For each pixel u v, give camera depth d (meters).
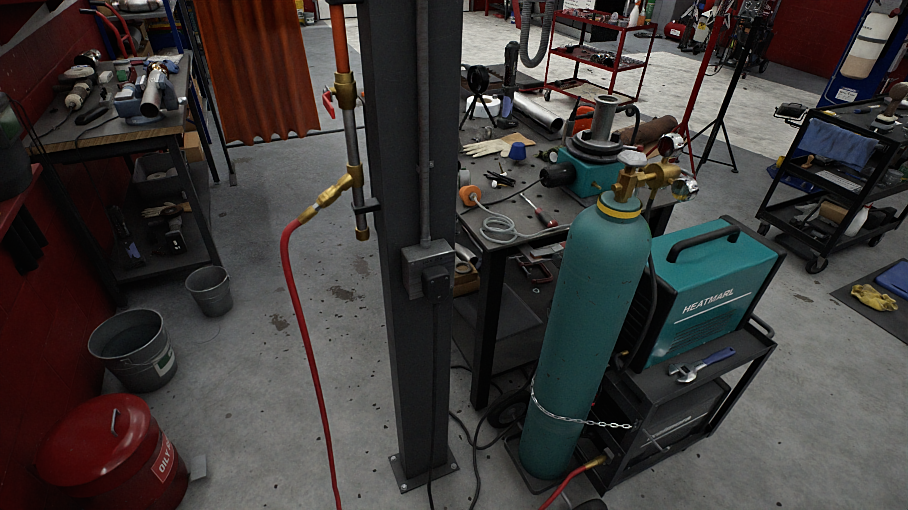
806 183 3.514
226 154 3.273
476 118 2.026
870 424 1.820
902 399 1.921
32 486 1.267
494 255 1.319
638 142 3.821
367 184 3.311
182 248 2.291
